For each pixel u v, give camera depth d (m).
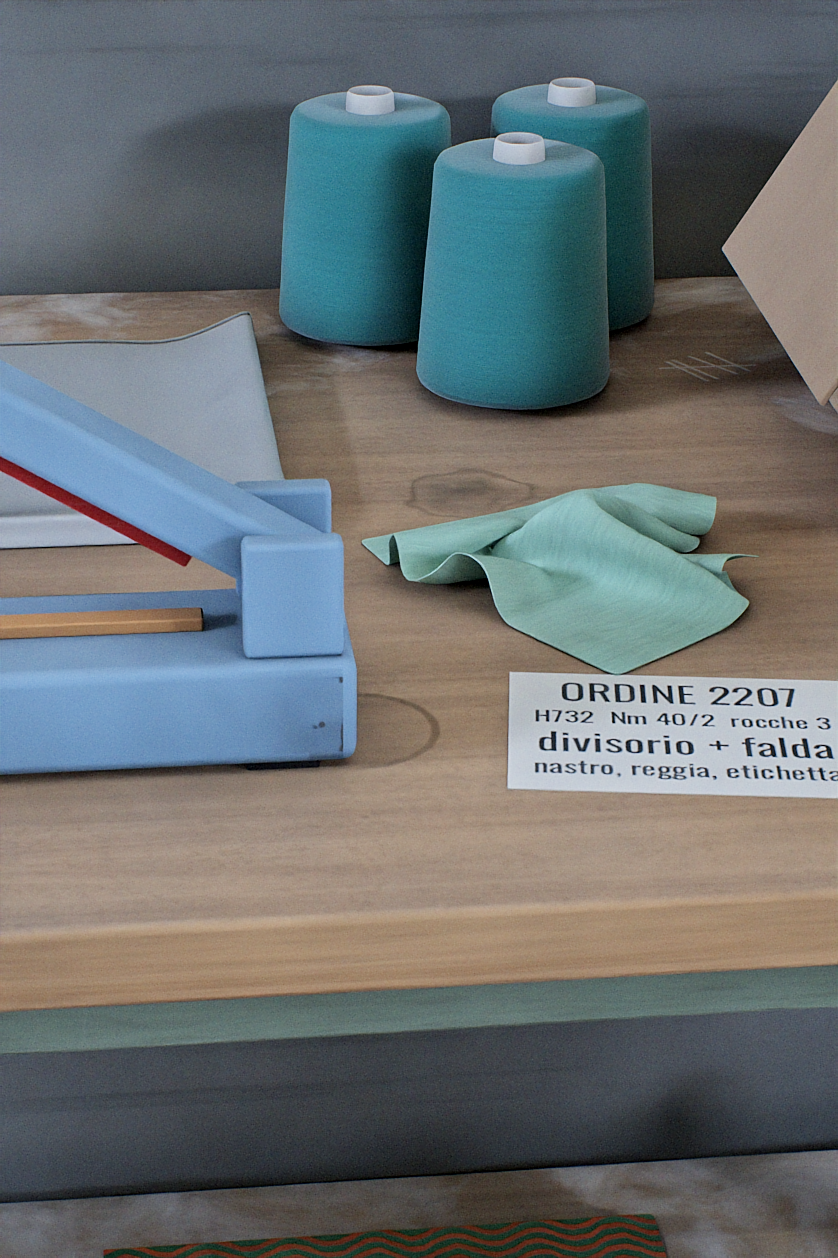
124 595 1.081
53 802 1.022
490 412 1.422
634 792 1.034
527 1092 1.919
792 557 1.247
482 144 1.418
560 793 1.033
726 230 1.645
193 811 1.017
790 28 1.593
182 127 1.575
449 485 1.326
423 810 1.020
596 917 0.960
